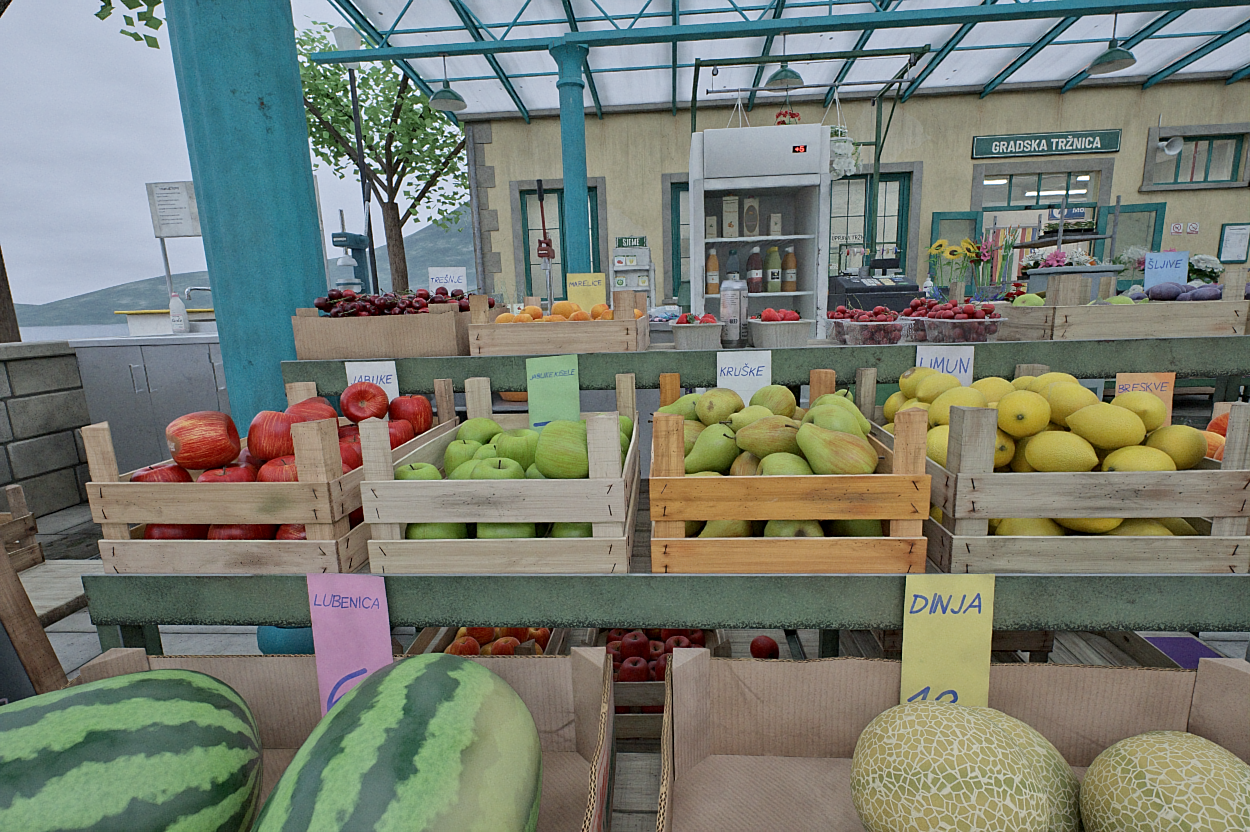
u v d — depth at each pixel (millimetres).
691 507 639
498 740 481
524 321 1031
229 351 1219
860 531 698
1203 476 595
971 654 628
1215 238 8486
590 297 1401
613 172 8850
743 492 631
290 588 681
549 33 6624
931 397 815
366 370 1031
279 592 683
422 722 455
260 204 1173
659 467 638
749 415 781
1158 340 953
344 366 1051
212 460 741
